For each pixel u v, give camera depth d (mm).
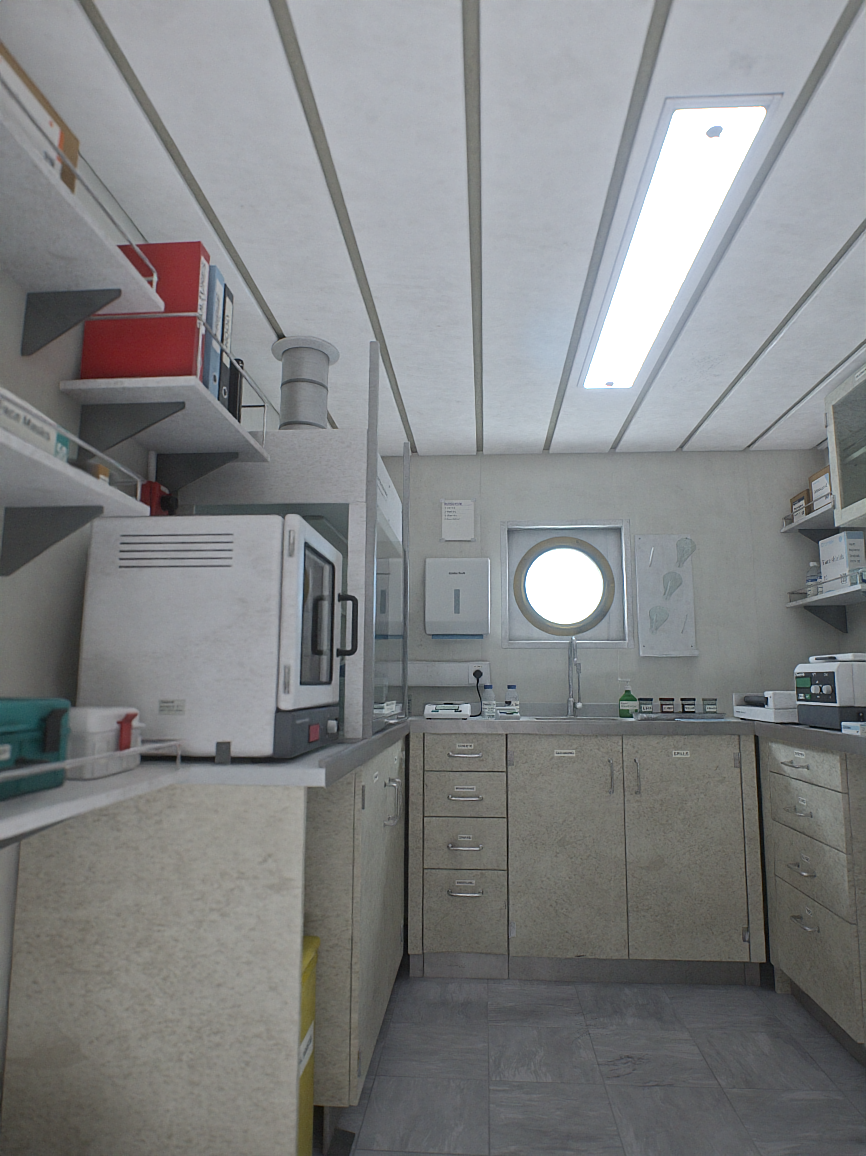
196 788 1199
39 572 1283
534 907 2425
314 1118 1655
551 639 3238
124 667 1280
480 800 2459
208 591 1291
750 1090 1769
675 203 1523
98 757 911
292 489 1791
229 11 1105
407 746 3128
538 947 2405
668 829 2432
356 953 1588
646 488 3226
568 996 2320
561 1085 1798
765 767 2397
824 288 1885
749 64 1196
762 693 2861
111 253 1133
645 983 2420
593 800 2464
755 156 1410
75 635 1397
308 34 1146
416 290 1914
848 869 1850
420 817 2496
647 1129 1615
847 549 2707
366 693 1701
